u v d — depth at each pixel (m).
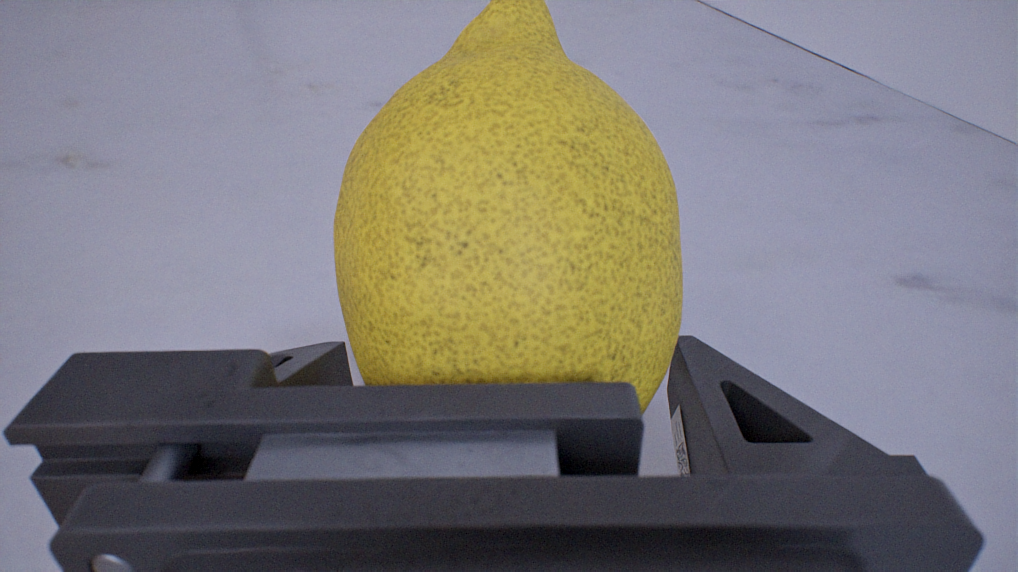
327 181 0.322
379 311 0.116
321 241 0.299
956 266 0.298
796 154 0.342
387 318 0.115
